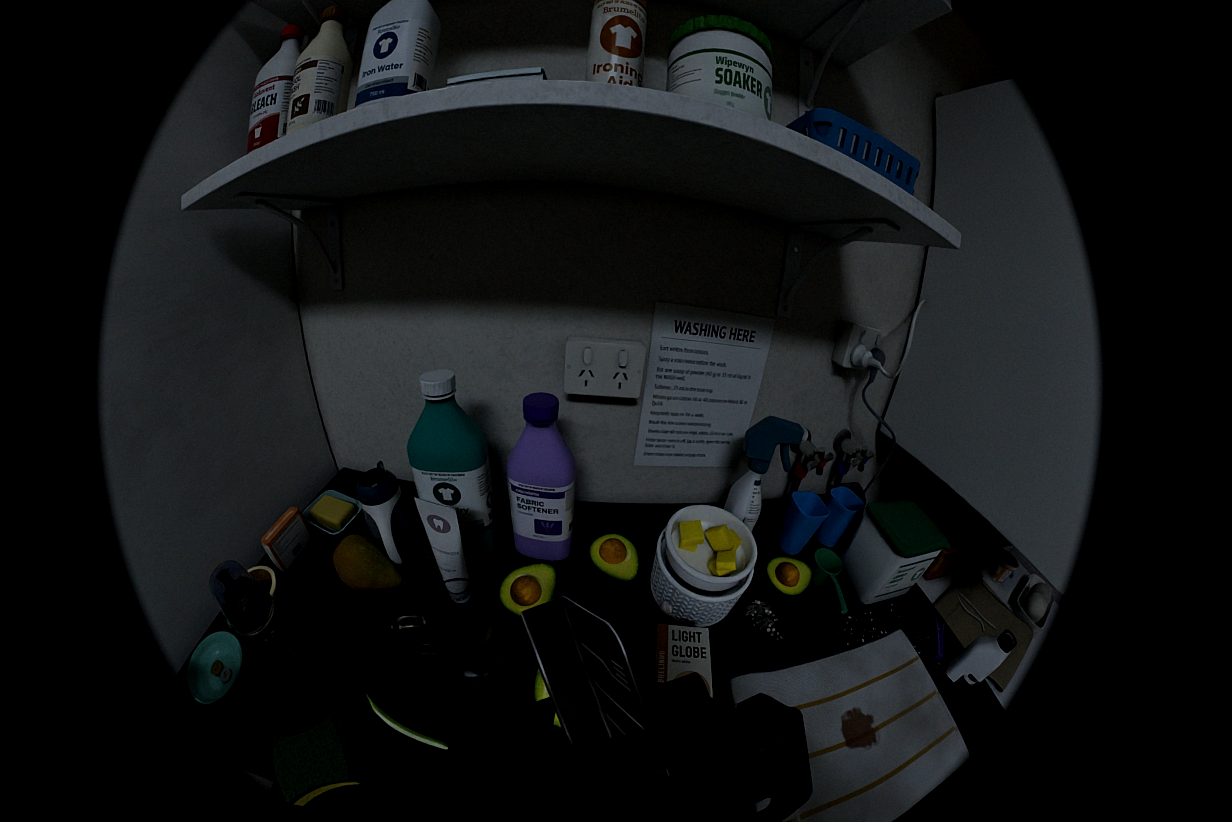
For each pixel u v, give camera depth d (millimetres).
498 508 510
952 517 507
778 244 398
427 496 354
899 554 278
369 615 280
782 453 397
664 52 294
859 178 166
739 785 57
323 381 453
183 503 162
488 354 449
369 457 516
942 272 346
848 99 298
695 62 186
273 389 350
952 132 243
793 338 453
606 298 425
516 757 56
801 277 381
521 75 198
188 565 148
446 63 284
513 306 425
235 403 270
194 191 123
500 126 184
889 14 132
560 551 416
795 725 59
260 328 313
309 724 133
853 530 475
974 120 187
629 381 436
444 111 150
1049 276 133
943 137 267
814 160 164
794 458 545
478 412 484
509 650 291
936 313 370
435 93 143
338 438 499
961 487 297
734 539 350
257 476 307
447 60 282
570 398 480
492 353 449
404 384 462
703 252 404
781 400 495
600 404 485
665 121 165
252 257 273
